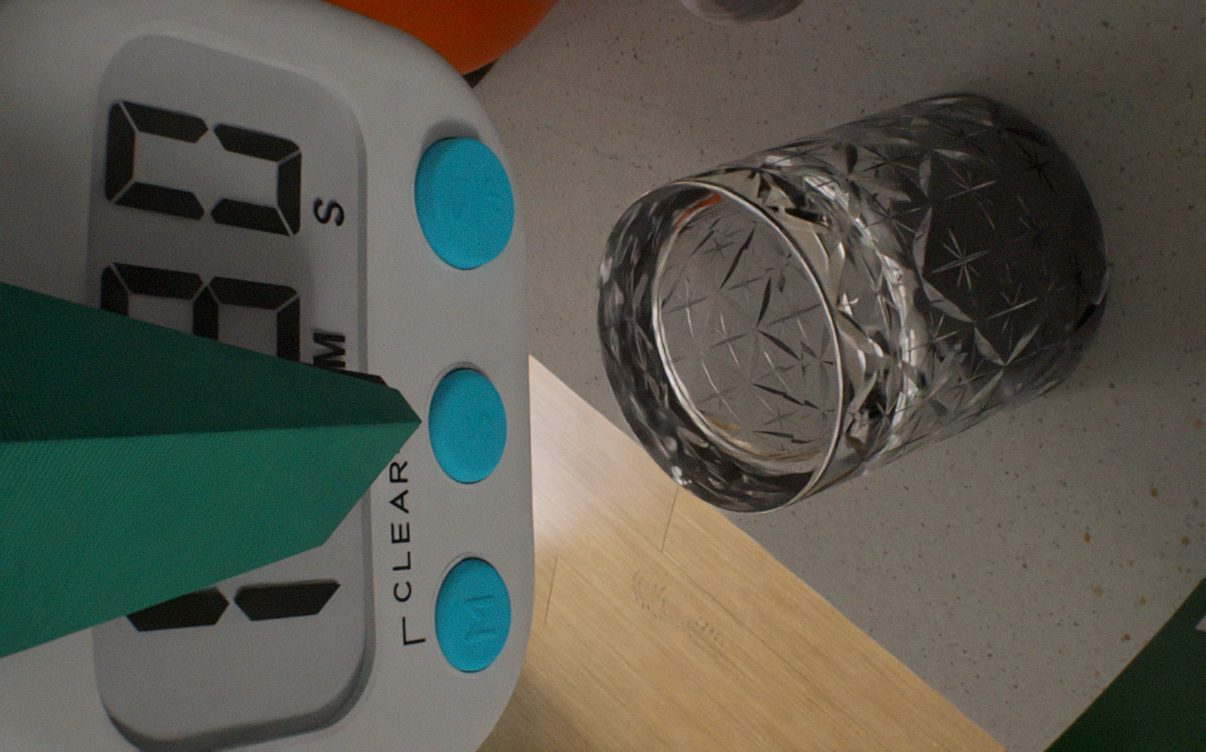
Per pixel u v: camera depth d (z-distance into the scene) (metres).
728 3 0.278
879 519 0.350
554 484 2.074
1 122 0.065
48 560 0.053
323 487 0.076
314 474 0.073
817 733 1.727
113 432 0.051
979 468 0.316
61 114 0.068
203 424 0.058
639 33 0.368
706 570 1.820
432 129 0.099
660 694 2.014
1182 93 0.239
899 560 0.349
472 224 0.100
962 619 0.335
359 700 0.088
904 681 1.558
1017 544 0.313
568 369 0.449
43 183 0.067
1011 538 0.314
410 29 0.289
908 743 1.583
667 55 0.362
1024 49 0.268
